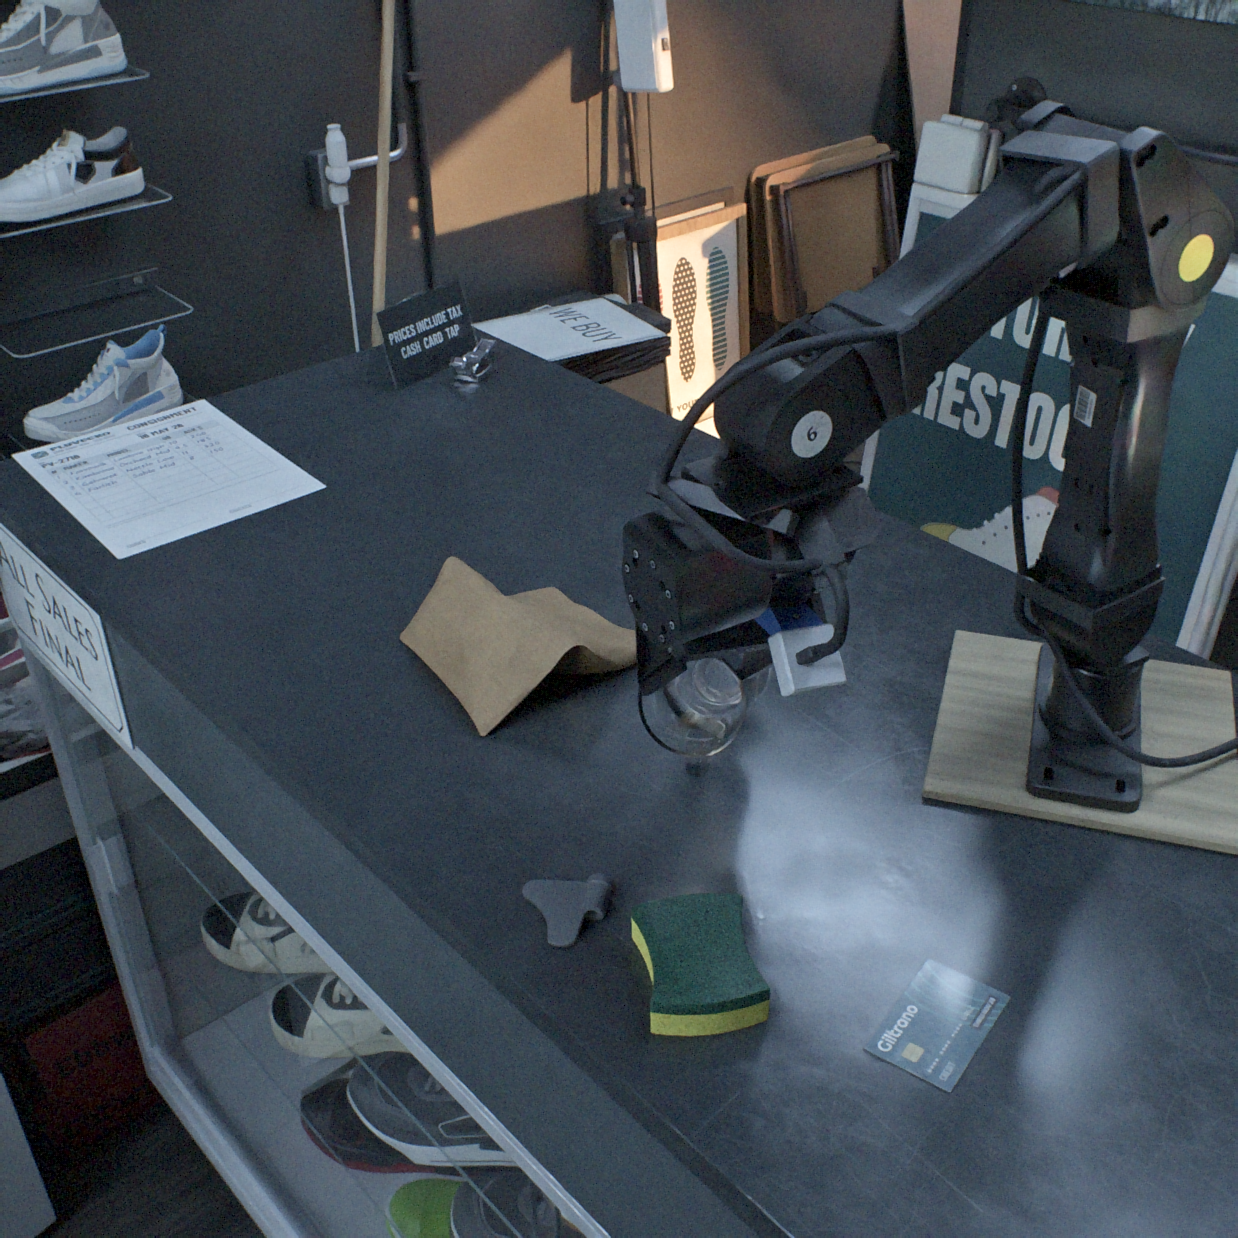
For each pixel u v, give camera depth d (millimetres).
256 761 1074
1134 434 870
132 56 2467
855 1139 761
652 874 936
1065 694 1013
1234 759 1014
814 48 3568
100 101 2462
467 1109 1023
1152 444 882
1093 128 762
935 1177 741
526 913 907
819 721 1074
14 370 2555
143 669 1234
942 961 868
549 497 1383
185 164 2609
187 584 1254
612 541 1309
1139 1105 777
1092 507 911
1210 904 906
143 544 1315
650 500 1375
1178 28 2043
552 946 883
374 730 1072
